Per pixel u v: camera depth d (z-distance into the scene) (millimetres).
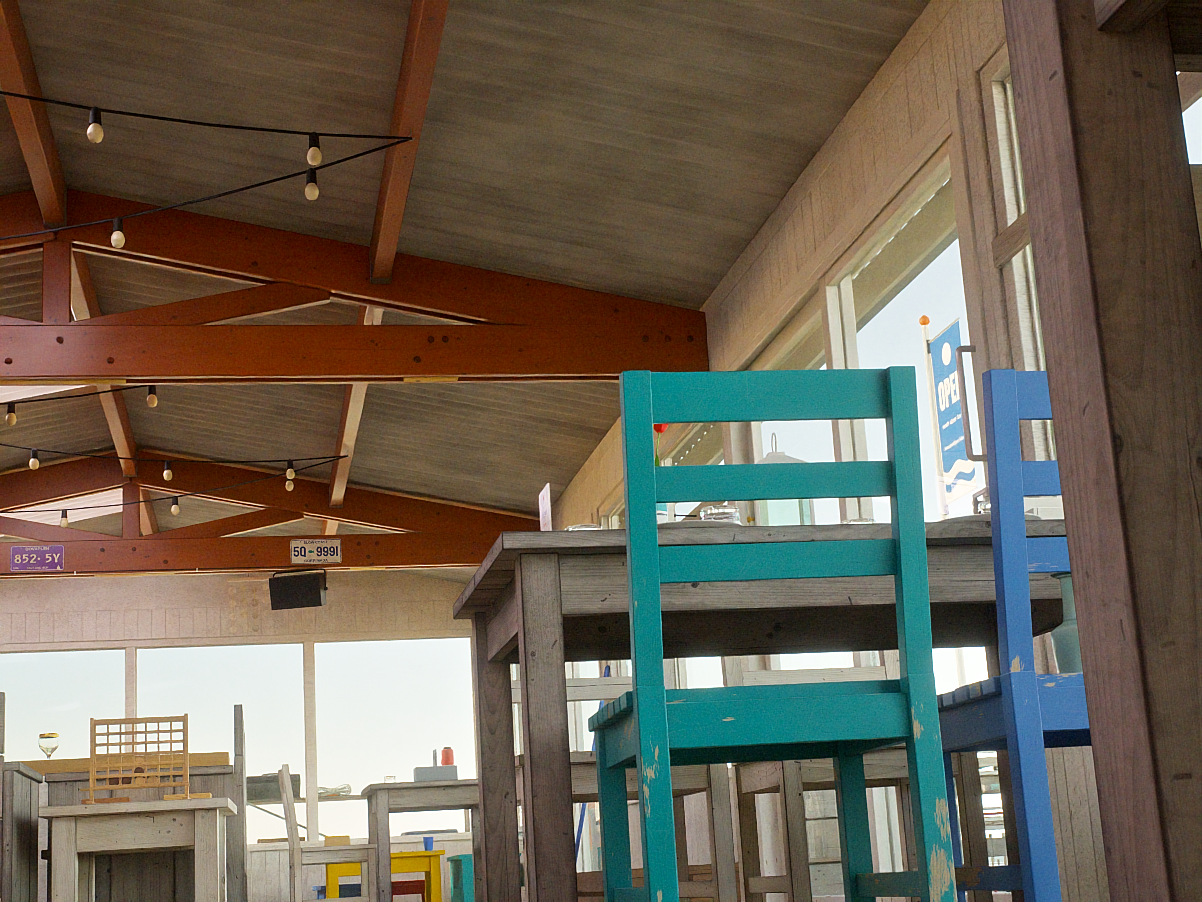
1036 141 975
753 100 5438
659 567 2458
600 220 6433
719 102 5448
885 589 3021
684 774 3607
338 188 6521
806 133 5598
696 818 7363
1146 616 875
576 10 5015
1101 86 942
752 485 2490
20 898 5091
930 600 3031
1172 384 908
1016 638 2534
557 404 8702
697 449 9043
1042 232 969
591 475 9524
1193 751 863
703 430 8801
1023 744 2502
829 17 4862
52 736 7503
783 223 6041
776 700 2451
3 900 4901
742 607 2967
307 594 10634
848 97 5342
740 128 5591
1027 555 2566
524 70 5405
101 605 13029
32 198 6706
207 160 6448
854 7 4838
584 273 7025
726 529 2938
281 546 10694
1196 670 874
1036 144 975
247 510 12077
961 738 2745
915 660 2482
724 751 2808
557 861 2794
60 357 6583
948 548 3059
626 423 2458
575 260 6898
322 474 10779
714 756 2804
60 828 5027
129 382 6702
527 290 6980
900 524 2500
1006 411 2569
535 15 5103
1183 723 866
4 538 12241
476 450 9768
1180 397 907
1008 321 4300
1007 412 2569
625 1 4926
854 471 2514
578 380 7034
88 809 5019
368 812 9816
